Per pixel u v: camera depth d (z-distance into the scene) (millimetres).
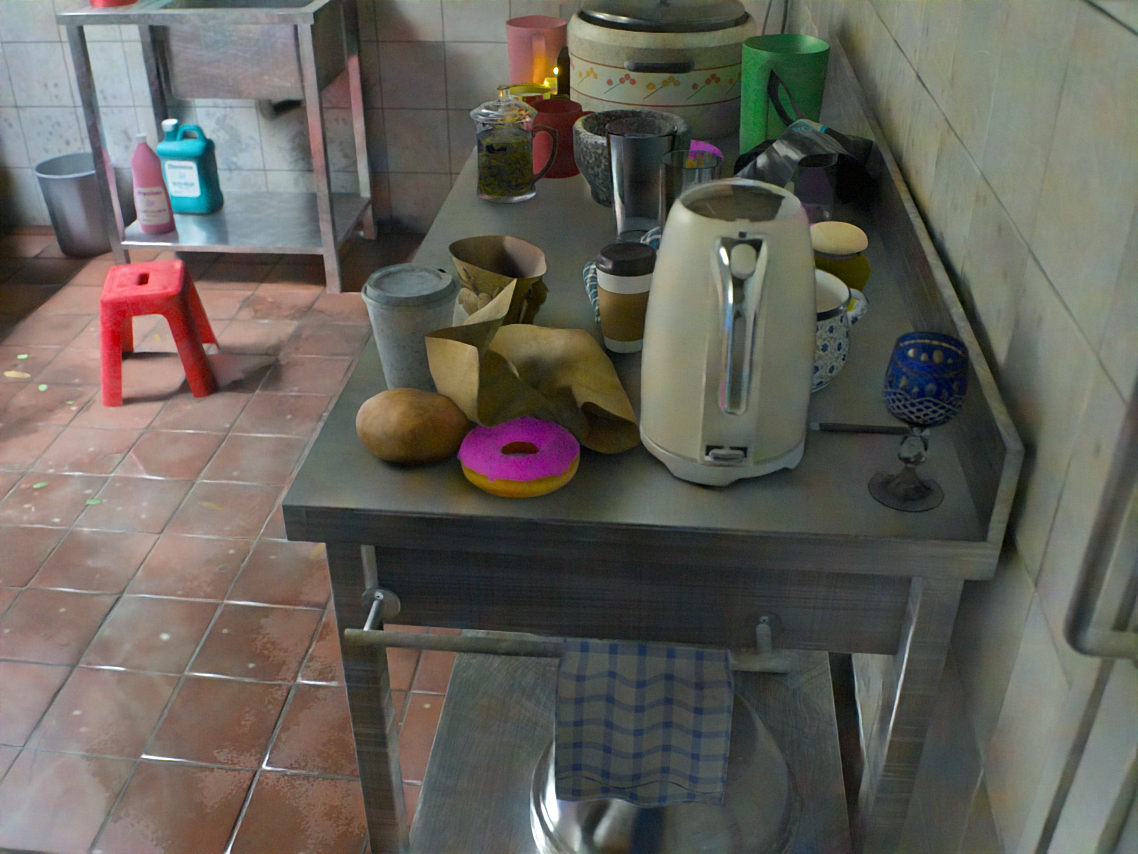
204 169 3406
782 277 927
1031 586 901
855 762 1635
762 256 884
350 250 3611
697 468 1012
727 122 1799
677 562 989
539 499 1002
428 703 1934
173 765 1817
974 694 1045
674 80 1727
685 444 1006
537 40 1878
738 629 1086
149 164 3251
